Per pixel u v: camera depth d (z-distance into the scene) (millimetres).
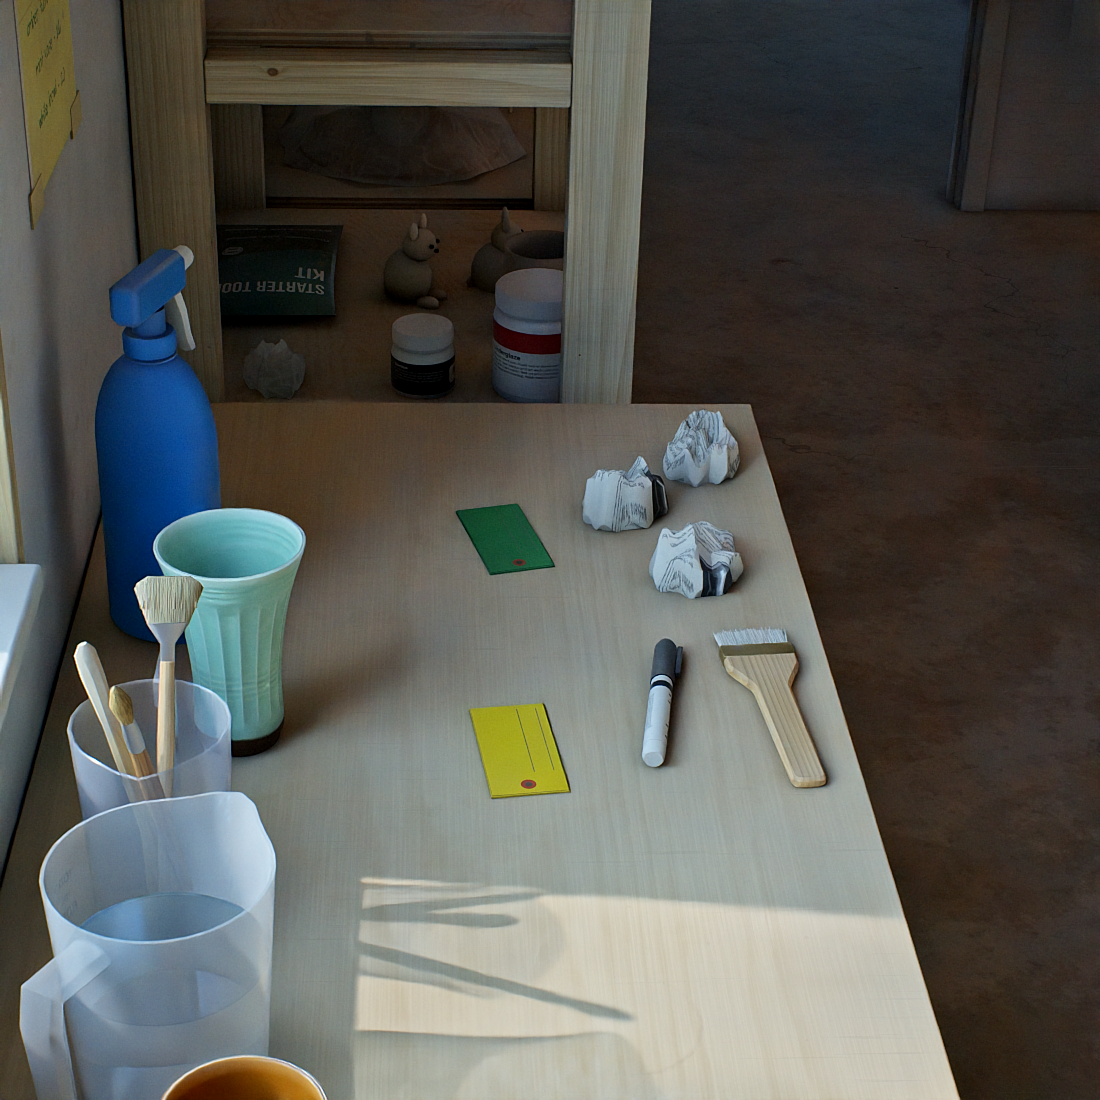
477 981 1198
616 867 1291
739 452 1777
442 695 1449
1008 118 4776
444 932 1234
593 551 1625
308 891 1263
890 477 3712
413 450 1764
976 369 4113
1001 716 3073
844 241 4680
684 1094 1126
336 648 1496
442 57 1818
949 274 4530
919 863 2770
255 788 1351
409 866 1286
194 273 1887
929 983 2568
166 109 1814
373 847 1302
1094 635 3274
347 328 2173
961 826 2842
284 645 1498
